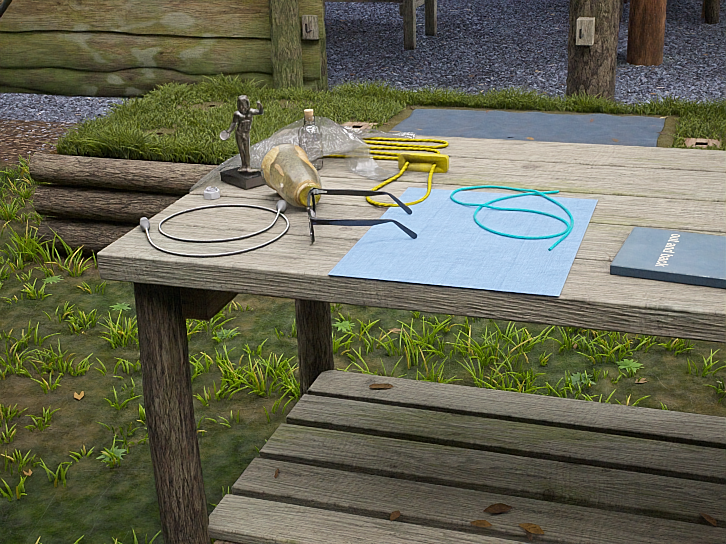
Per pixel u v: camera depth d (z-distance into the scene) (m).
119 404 2.630
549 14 7.933
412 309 1.371
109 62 5.710
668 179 1.715
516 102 3.750
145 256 1.475
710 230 1.499
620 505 1.723
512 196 1.649
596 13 4.897
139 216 3.412
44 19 5.739
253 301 3.185
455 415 2.002
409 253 1.448
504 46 6.805
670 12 7.800
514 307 1.325
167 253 1.483
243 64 5.473
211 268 1.444
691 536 1.639
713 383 2.625
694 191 1.655
